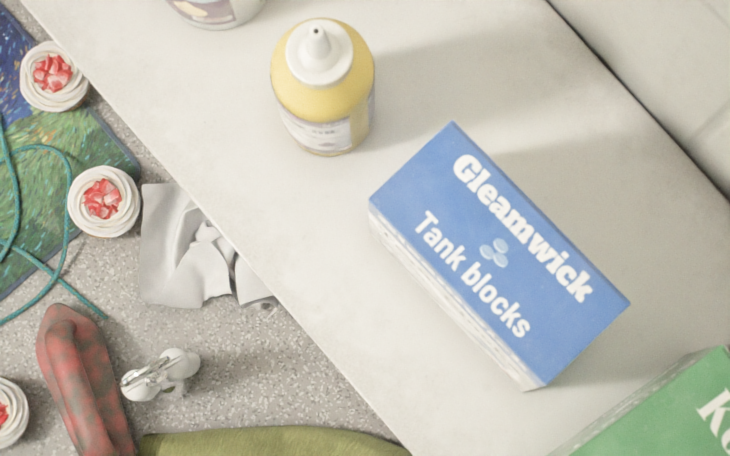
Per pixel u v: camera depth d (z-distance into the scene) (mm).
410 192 779
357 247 906
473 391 895
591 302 770
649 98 901
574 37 921
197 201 911
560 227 906
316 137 850
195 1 858
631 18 826
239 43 923
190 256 1403
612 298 770
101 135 1453
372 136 915
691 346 896
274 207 910
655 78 865
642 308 900
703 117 844
